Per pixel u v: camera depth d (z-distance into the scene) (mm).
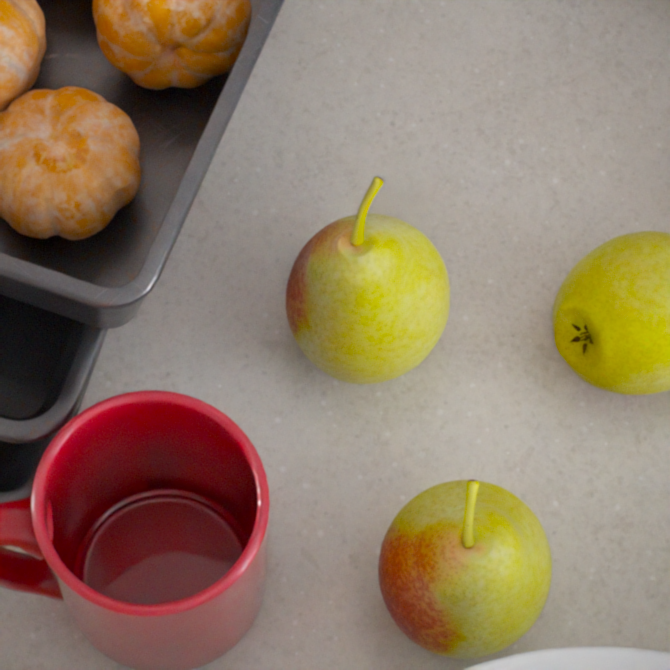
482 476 694
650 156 760
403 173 751
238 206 742
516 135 762
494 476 694
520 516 618
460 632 609
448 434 701
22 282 568
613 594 675
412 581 607
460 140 760
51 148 608
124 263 636
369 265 630
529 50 781
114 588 663
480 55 779
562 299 674
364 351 656
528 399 709
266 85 768
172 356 711
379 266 631
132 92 667
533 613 618
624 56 782
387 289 637
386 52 778
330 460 695
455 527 595
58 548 619
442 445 699
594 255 678
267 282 727
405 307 649
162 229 574
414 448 698
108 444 625
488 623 605
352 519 685
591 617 671
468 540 585
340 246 634
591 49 783
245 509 647
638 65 780
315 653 661
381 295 637
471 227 741
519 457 698
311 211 742
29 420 610
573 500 691
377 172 751
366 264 629
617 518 688
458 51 779
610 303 658
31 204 607
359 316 643
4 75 612
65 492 620
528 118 766
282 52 776
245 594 604
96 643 637
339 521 684
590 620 670
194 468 654
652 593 676
